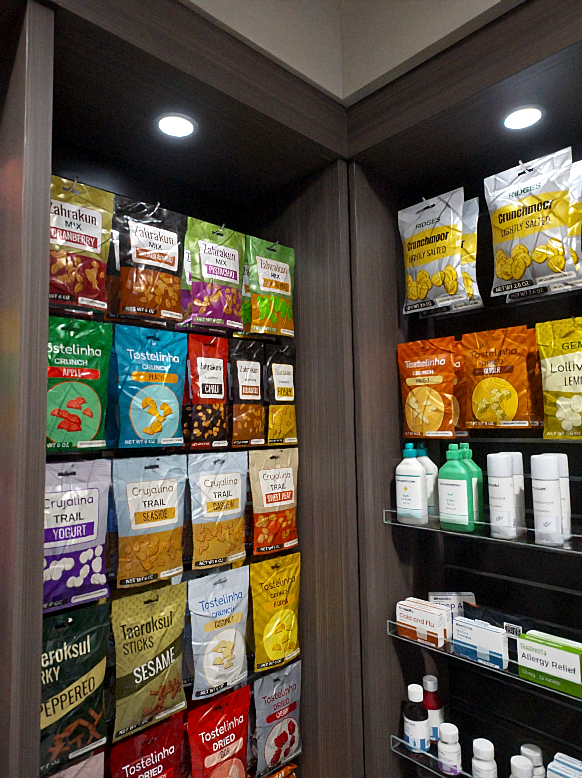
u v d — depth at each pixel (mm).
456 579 1215
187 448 989
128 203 900
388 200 1183
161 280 911
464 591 1199
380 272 1142
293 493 1109
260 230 1281
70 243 807
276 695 1048
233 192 1252
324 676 1066
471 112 945
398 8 985
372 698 1022
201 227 1004
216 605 960
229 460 1012
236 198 1285
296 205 1188
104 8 734
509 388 948
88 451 1013
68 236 807
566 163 903
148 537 864
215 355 1005
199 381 967
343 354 1065
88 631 801
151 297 895
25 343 641
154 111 924
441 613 1004
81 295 811
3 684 627
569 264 888
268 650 1029
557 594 1053
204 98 890
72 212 823
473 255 1090
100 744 802
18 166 672
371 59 1029
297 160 1105
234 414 1026
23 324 641
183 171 1144
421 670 1145
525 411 934
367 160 1111
